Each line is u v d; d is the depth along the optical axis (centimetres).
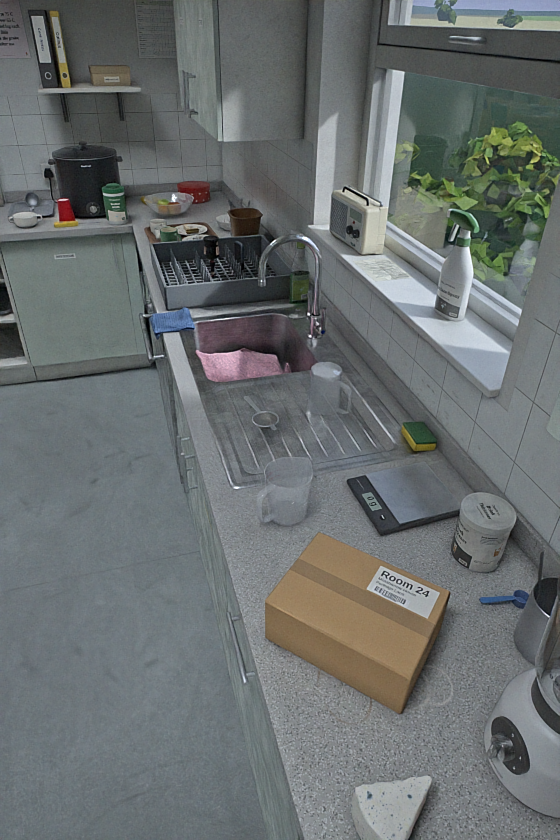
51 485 268.1
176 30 253.2
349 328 193.2
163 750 172.3
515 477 120.8
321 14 180.2
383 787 76.6
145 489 266.8
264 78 197.1
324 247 208.0
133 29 305.3
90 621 208.4
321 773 84.2
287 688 94.8
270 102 201.8
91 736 175.3
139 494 263.9
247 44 190.1
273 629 99.2
